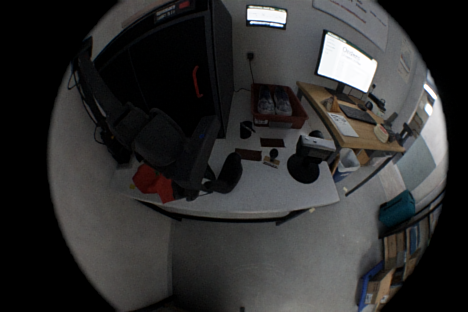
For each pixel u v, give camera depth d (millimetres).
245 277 698
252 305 510
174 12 111
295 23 407
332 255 744
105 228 235
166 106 344
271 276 699
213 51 235
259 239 914
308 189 365
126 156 379
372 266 480
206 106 363
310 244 852
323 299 441
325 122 514
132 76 223
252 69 695
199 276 669
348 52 388
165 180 320
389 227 678
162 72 248
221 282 656
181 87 300
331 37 349
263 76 735
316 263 726
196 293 549
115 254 222
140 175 295
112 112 123
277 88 684
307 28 418
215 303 505
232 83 687
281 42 531
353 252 700
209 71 273
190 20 147
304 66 647
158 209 671
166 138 151
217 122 202
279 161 407
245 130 455
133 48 150
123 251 291
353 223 906
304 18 362
